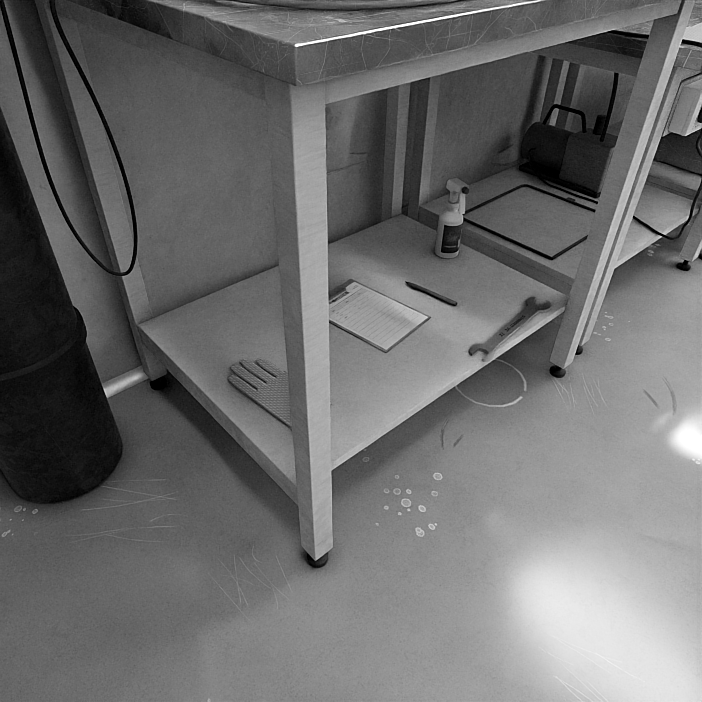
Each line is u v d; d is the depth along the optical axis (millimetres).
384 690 874
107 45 1004
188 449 1228
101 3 638
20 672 887
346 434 1000
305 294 644
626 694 875
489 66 1707
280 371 1114
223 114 1214
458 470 1195
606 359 1472
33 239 858
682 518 1114
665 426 1297
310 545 978
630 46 1054
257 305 1288
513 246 1504
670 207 1691
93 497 1132
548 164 1817
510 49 681
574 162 1736
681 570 1031
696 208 1689
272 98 526
